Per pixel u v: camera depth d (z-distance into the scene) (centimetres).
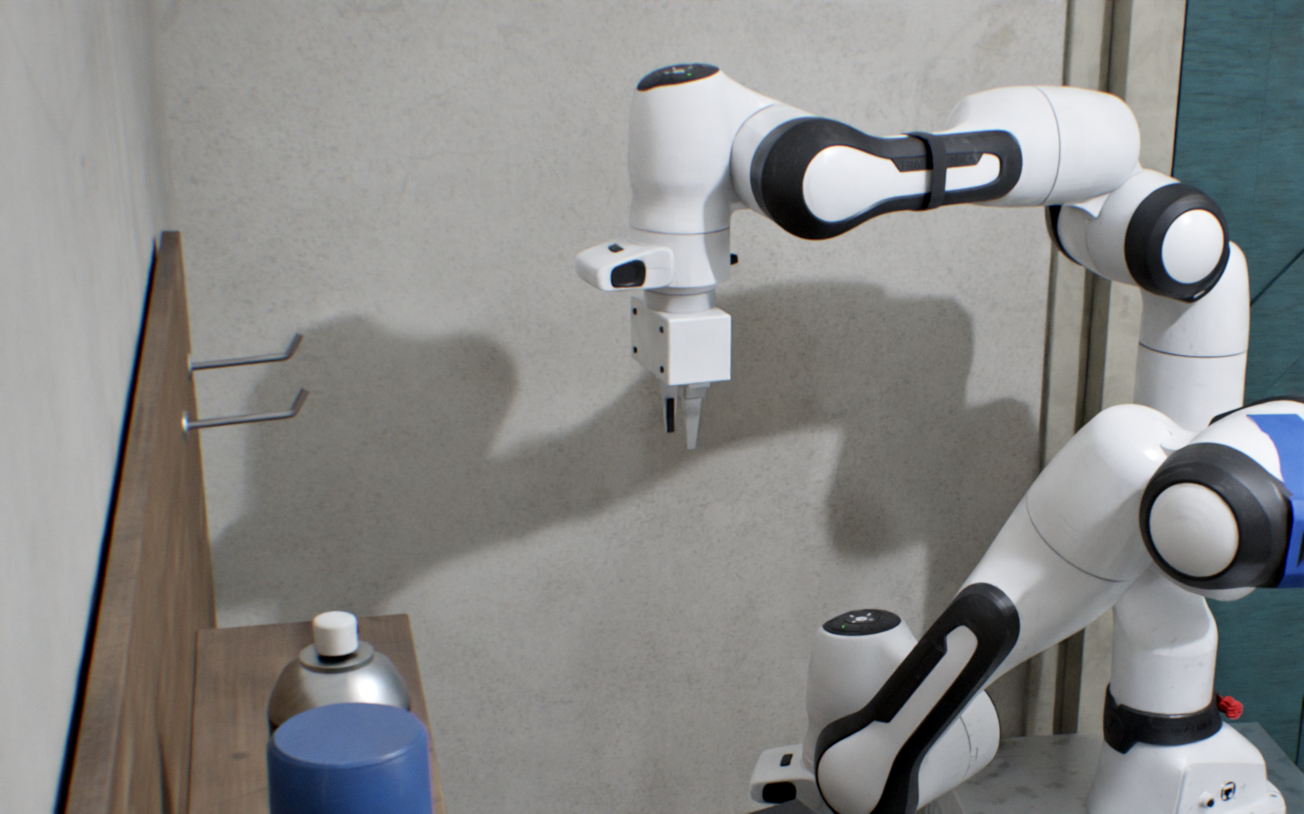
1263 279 230.3
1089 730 244.0
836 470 228.9
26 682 67.3
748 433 224.2
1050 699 246.5
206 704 127.8
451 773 228.4
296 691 94.4
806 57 211.1
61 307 86.8
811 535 230.9
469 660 224.2
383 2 197.2
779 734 238.9
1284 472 138.3
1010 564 153.2
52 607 75.7
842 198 164.6
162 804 96.7
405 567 218.2
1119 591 153.6
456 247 207.6
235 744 122.7
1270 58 220.9
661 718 233.6
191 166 197.4
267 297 203.9
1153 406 200.1
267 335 205.3
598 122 207.3
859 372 225.5
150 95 168.4
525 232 209.1
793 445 226.3
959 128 173.5
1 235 69.6
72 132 98.0
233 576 213.1
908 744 157.9
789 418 225.0
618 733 232.7
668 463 222.7
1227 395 198.9
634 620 228.2
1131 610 210.1
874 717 159.3
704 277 170.7
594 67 205.2
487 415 214.8
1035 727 247.3
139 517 98.4
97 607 92.3
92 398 97.4
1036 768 228.7
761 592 231.6
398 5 197.7
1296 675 251.5
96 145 111.1
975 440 232.7
